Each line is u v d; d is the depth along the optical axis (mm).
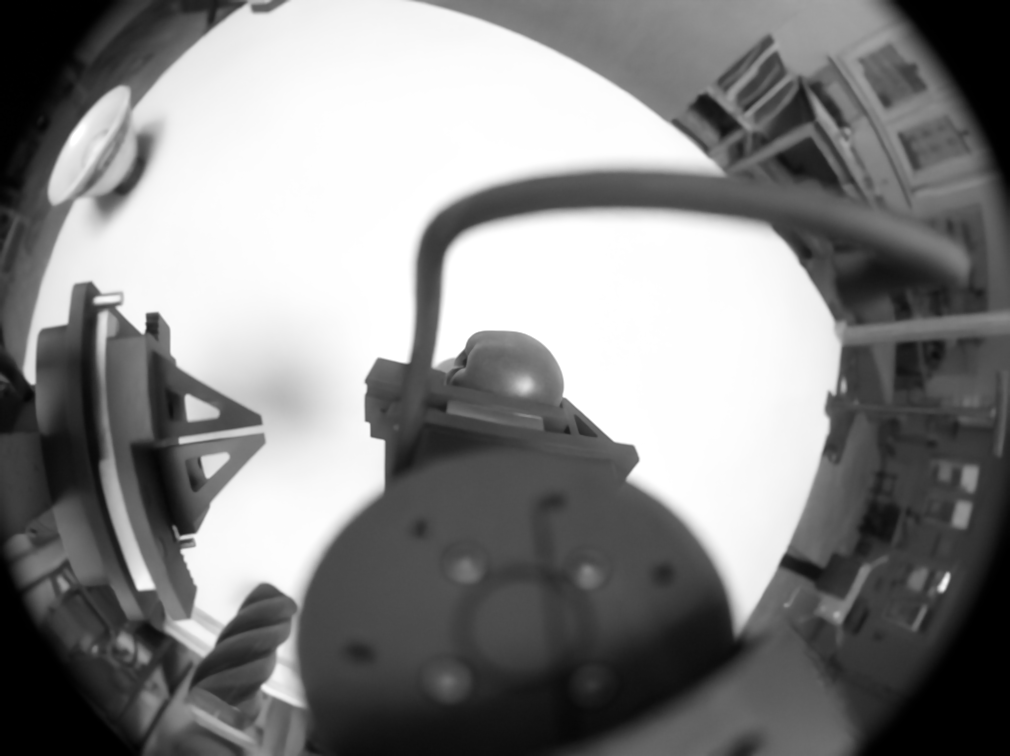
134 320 242
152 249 248
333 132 314
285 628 240
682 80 628
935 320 267
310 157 308
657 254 416
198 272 273
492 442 119
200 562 256
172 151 244
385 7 321
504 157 366
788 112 1033
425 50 341
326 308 317
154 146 230
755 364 467
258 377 296
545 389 167
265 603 244
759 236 488
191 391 71
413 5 333
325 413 314
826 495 1818
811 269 1274
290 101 295
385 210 332
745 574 477
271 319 301
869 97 512
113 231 218
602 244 394
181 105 236
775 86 750
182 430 66
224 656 141
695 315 430
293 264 307
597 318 389
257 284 296
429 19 341
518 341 180
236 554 275
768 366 478
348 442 320
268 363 299
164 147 238
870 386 915
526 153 373
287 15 273
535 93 380
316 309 314
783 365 494
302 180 307
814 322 542
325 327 316
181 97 233
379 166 330
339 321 320
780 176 1271
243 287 291
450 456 108
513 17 620
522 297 367
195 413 272
